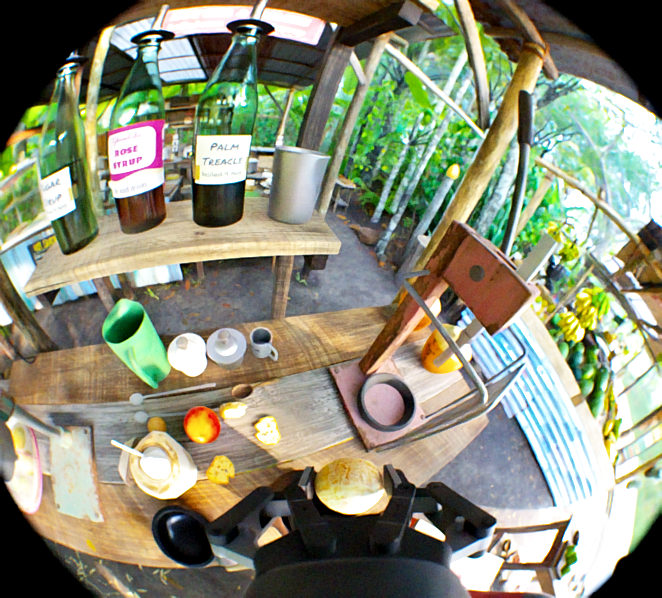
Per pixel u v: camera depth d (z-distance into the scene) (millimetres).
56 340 658
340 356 574
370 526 67
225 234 216
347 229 3209
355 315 698
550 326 1518
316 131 262
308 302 1876
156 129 107
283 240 238
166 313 1329
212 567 393
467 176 526
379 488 124
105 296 272
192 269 1715
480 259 224
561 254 1223
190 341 388
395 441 317
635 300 976
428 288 324
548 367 1317
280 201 243
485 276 222
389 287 2420
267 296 1780
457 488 1047
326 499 117
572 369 1218
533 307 1583
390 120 3423
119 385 303
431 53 3183
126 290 1169
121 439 234
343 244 2809
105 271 137
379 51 600
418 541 51
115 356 337
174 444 241
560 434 1084
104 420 233
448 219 637
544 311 1576
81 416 197
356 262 2578
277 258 455
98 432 207
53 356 209
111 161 92
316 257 288
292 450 375
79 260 115
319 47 872
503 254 238
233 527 56
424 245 2054
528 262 185
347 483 116
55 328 692
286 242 238
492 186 2288
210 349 402
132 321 311
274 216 262
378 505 329
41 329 194
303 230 269
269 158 3804
